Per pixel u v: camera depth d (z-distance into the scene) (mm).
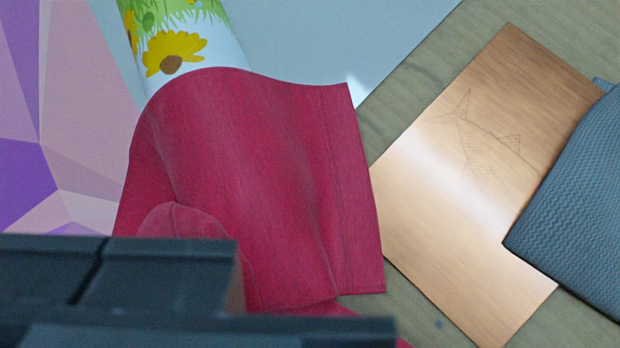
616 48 245
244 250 198
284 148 219
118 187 280
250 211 195
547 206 218
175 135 213
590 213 210
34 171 295
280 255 199
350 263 242
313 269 201
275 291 202
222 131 206
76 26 320
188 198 206
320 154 253
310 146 250
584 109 238
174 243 80
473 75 255
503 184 237
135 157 249
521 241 223
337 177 253
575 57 249
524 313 219
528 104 245
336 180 252
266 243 198
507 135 243
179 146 211
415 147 251
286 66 279
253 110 218
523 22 260
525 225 222
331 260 241
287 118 242
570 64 248
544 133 239
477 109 250
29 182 294
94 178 285
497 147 243
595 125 223
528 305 220
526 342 218
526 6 262
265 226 197
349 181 252
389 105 262
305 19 285
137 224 265
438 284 231
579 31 252
